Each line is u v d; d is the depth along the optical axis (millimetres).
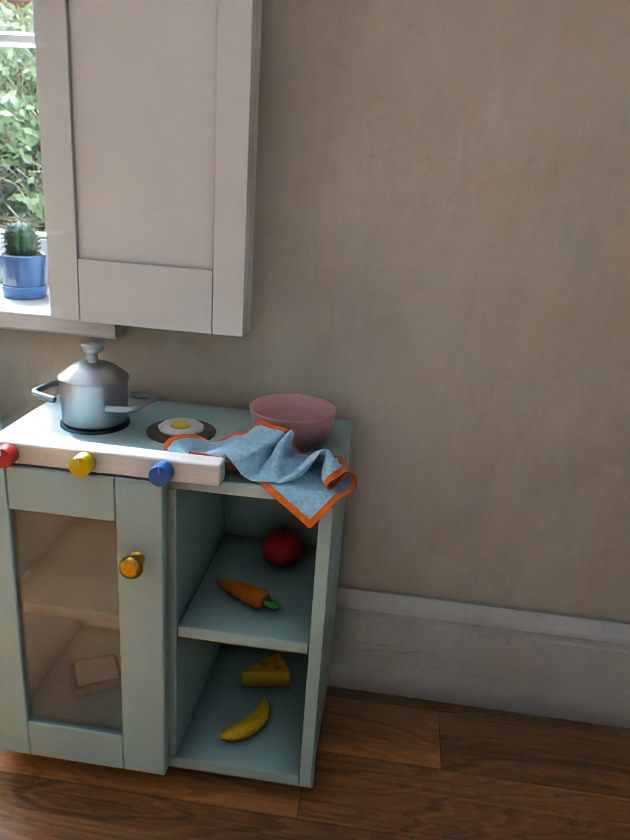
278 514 1219
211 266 1003
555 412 1130
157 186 978
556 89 983
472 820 1077
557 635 1237
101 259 1023
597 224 1032
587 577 1217
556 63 973
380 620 1271
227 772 1063
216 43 909
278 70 1020
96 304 1040
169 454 899
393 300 1105
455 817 1080
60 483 913
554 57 971
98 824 1029
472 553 1229
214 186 967
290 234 1093
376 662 1301
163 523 915
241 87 916
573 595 1231
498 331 1100
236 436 1033
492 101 998
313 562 1172
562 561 1213
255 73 932
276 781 1057
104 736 1043
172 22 908
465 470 1181
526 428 1145
